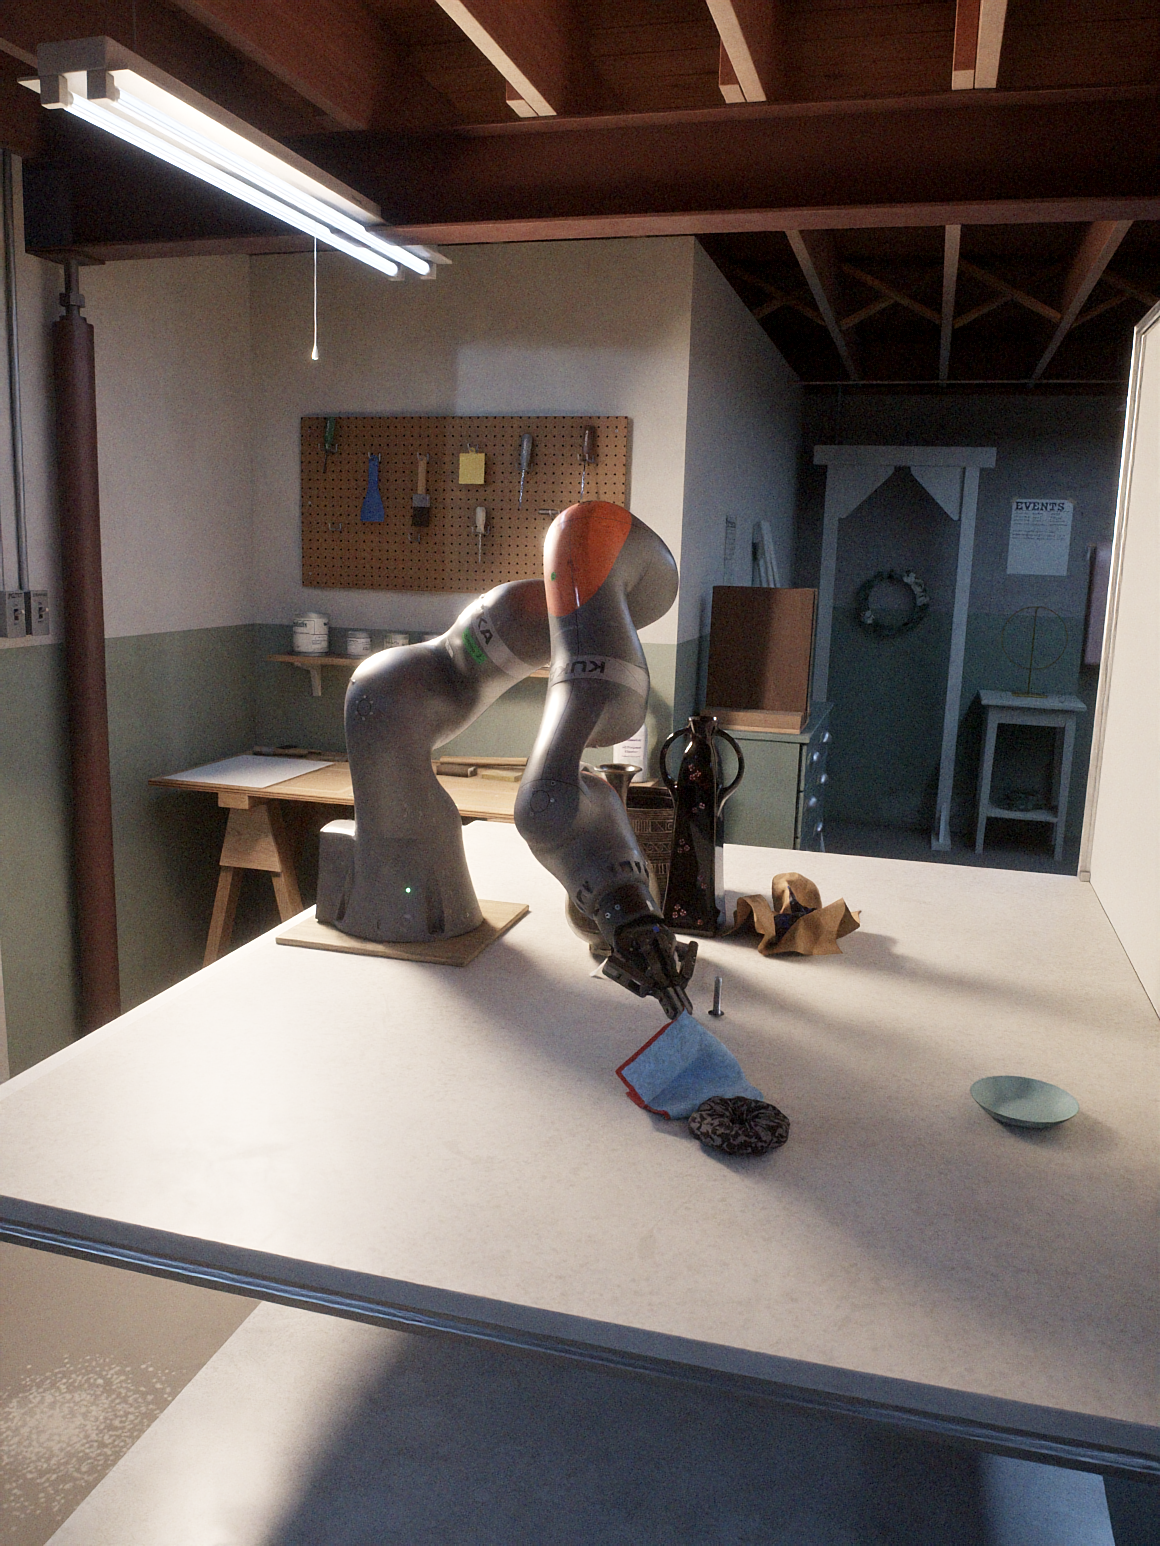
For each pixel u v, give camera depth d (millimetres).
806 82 2734
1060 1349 958
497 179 2447
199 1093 1363
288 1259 1056
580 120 2331
